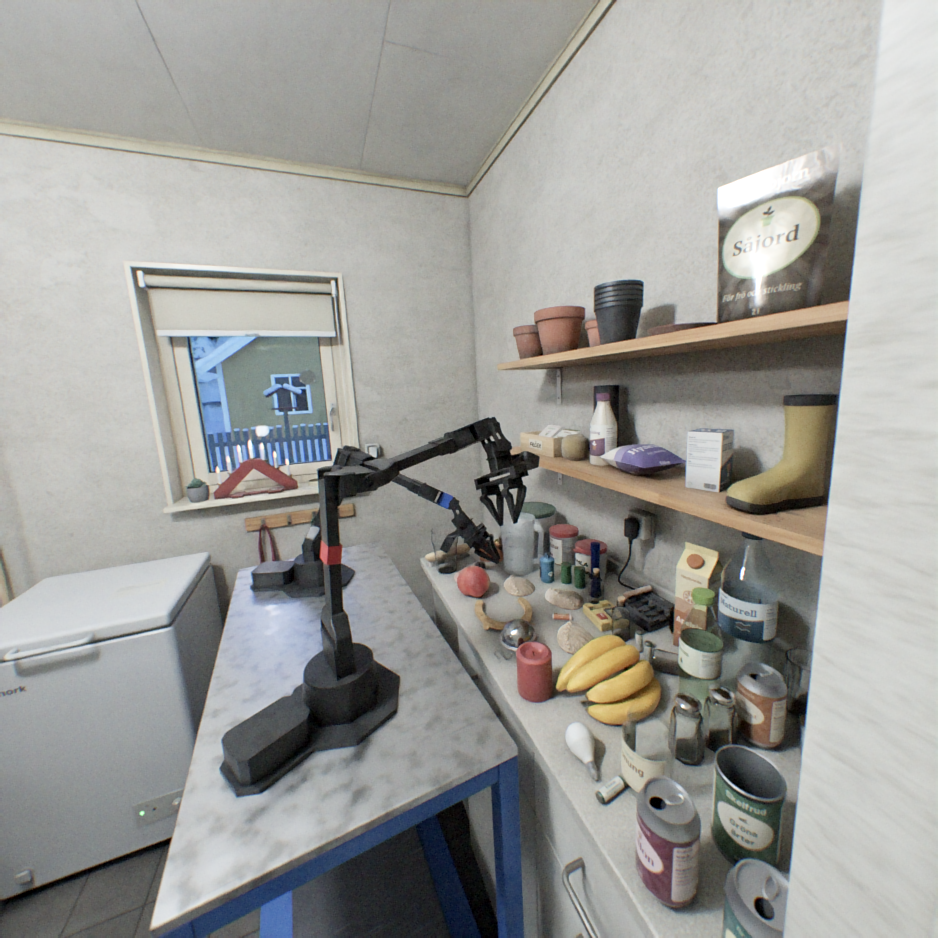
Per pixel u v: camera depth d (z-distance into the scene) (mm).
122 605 1292
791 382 729
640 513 1076
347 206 1817
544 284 1449
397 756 634
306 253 1783
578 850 600
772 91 708
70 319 1525
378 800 567
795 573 757
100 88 1267
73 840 1237
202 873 489
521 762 775
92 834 1254
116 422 1619
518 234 1584
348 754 642
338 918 897
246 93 1316
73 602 1327
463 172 1858
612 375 1167
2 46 1105
